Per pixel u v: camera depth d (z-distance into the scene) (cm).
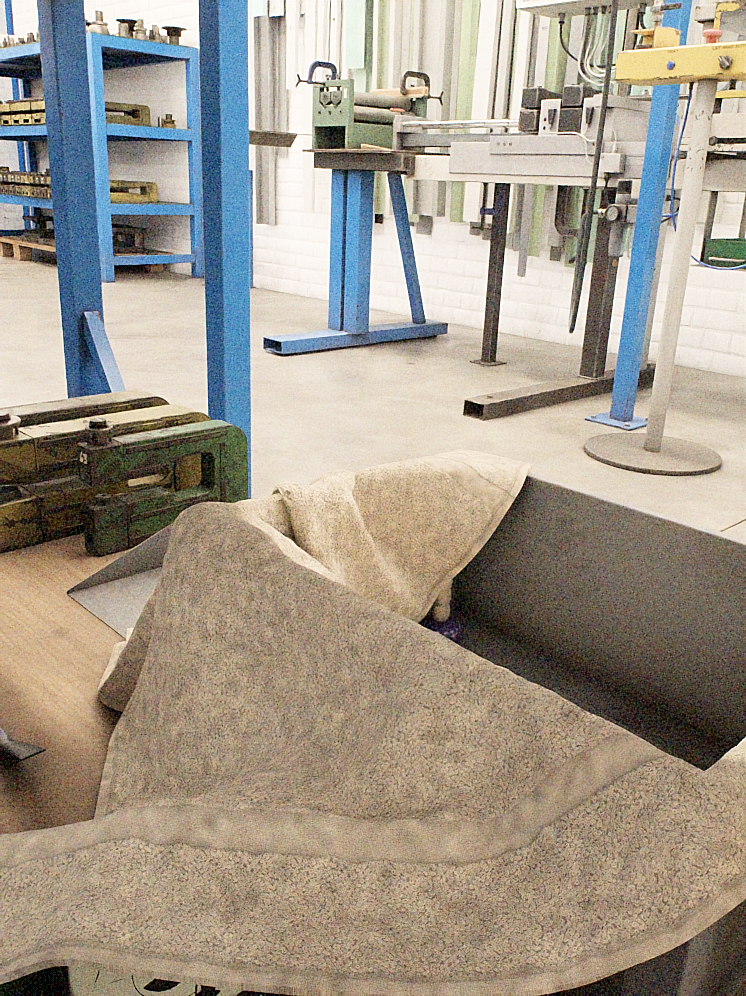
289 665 54.5
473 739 43.4
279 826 40.3
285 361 323.4
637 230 239.4
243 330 133.7
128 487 106.7
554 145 268.8
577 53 340.6
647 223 236.9
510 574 80.2
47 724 68.1
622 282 356.9
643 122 268.3
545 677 75.5
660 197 235.7
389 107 340.0
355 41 415.3
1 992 38.2
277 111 488.7
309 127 455.1
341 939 37.1
